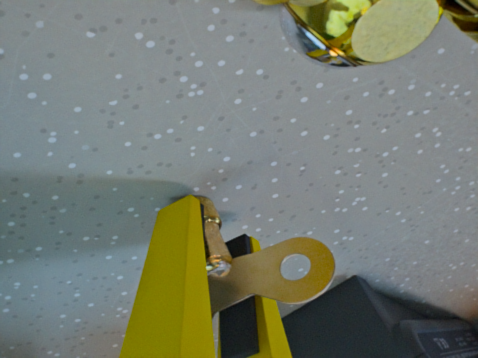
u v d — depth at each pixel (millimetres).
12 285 159
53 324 178
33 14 106
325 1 97
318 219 176
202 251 136
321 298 209
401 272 214
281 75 132
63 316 176
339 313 203
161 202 152
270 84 133
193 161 144
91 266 163
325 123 147
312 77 135
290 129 145
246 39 122
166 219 145
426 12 100
